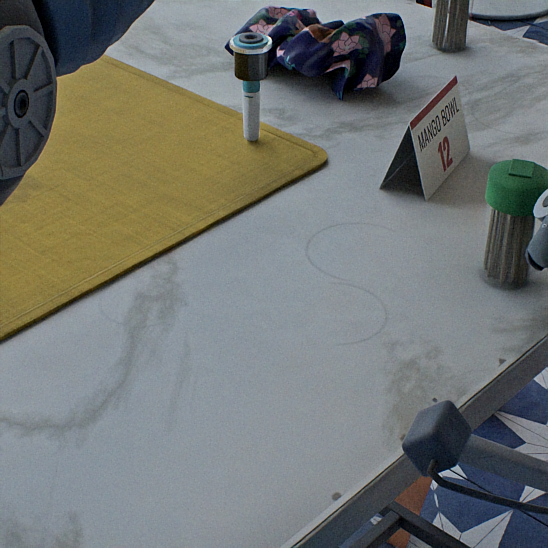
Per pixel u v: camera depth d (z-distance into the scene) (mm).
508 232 736
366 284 758
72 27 402
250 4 1150
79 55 412
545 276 769
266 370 684
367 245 796
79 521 584
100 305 734
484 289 756
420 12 1140
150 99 967
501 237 735
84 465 617
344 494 602
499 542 1577
